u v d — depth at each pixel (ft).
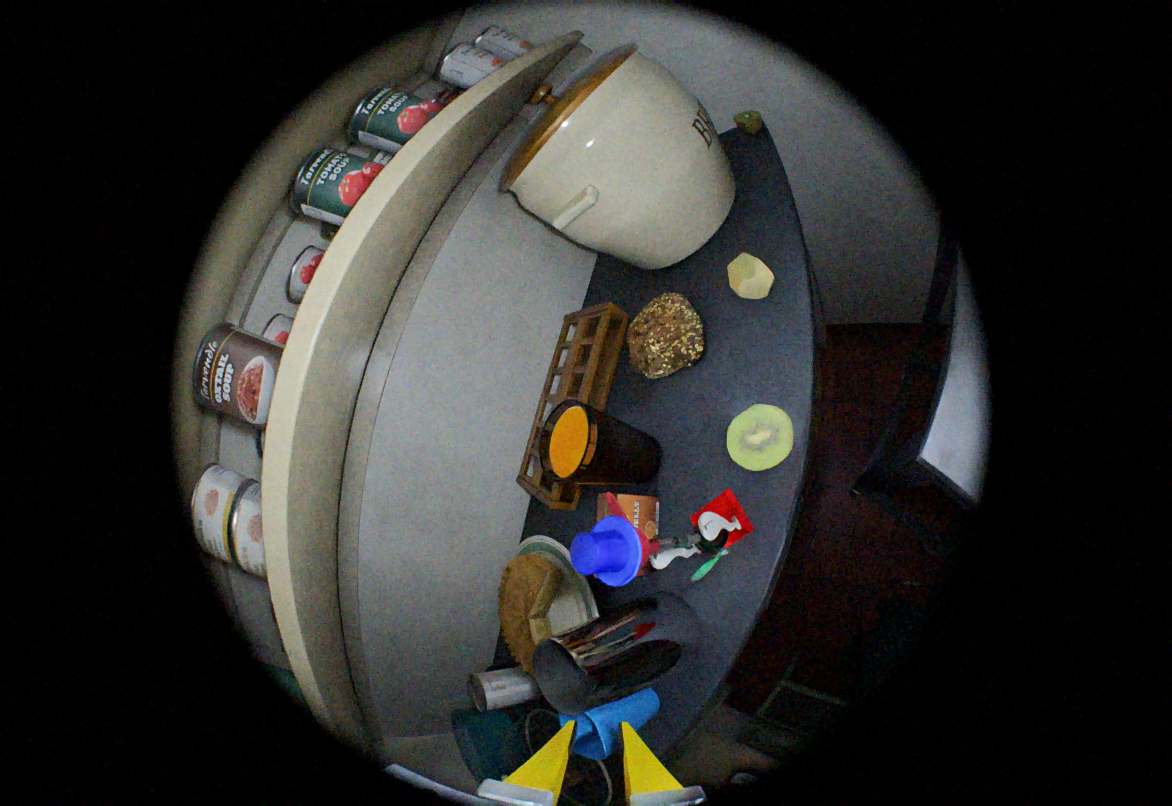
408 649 1.105
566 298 1.721
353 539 0.954
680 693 0.571
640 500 0.878
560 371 1.471
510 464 1.556
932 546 0.761
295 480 0.362
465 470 1.394
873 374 1.998
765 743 0.973
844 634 1.357
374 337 0.987
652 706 0.565
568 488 1.319
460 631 1.339
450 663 1.267
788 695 1.121
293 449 0.340
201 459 0.411
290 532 0.324
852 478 1.999
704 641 0.617
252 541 0.296
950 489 0.225
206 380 0.231
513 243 1.465
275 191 0.464
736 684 1.975
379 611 1.038
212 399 0.256
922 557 0.994
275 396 0.303
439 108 0.489
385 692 0.921
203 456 0.422
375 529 1.084
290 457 0.329
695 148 0.678
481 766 0.648
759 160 0.864
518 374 1.558
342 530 0.923
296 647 0.245
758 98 0.729
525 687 0.979
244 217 0.358
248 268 0.531
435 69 0.765
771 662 1.834
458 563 1.362
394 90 0.370
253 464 0.671
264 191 0.392
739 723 1.483
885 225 0.968
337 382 0.594
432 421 1.278
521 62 0.477
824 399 2.486
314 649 0.324
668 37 0.534
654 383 1.127
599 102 0.535
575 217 0.854
